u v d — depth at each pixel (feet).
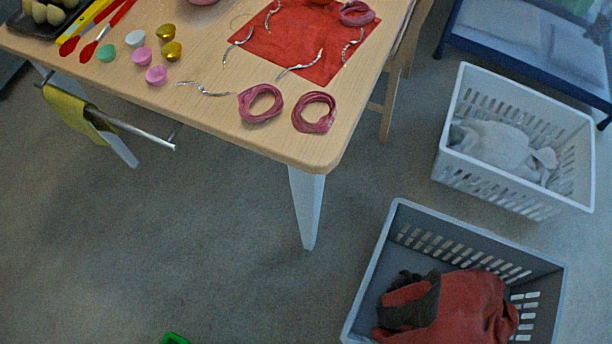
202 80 1.765
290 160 1.583
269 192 4.138
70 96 1.926
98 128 2.324
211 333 3.395
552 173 4.040
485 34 4.459
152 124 4.549
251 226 3.945
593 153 3.463
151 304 3.497
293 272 3.722
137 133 1.831
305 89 1.743
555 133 4.109
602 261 3.752
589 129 3.655
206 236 3.876
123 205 4.009
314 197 2.244
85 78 1.798
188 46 1.883
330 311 3.540
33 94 4.821
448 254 3.829
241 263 3.750
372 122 4.612
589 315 3.446
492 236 3.021
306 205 2.437
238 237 3.883
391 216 3.102
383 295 3.352
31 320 3.286
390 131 4.556
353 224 3.981
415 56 5.196
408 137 4.521
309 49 1.866
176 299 3.539
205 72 1.791
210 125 1.641
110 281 3.582
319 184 2.186
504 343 3.126
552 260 2.908
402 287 3.329
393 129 4.571
